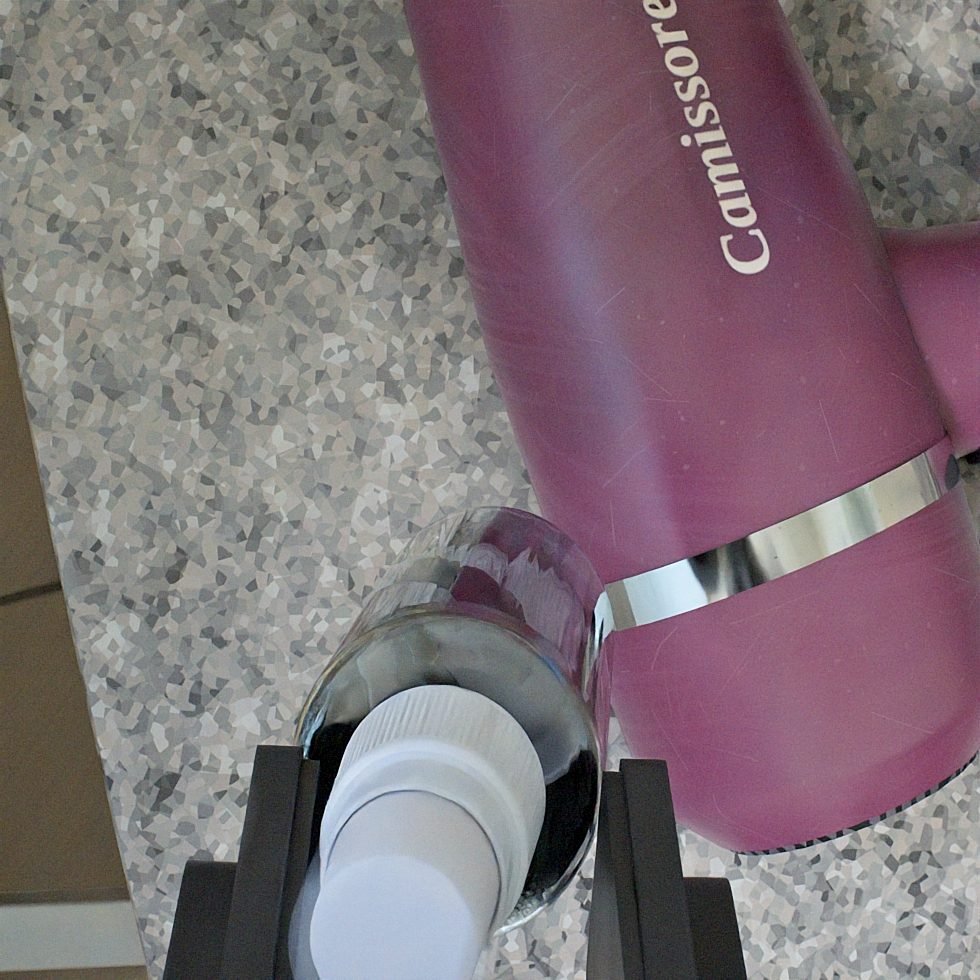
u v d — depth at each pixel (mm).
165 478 379
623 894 189
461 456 388
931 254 358
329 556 384
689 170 319
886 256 351
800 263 323
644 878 189
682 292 318
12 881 1175
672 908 186
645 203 319
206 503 380
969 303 356
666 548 323
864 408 326
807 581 320
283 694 382
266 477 382
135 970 1186
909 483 328
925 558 328
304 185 385
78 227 377
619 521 327
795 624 320
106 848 1185
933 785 335
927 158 405
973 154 406
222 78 382
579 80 321
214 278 381
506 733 202
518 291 331
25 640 1180
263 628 381
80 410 377
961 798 403
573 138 321
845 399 324
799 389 320
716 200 319
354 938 167
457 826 177
